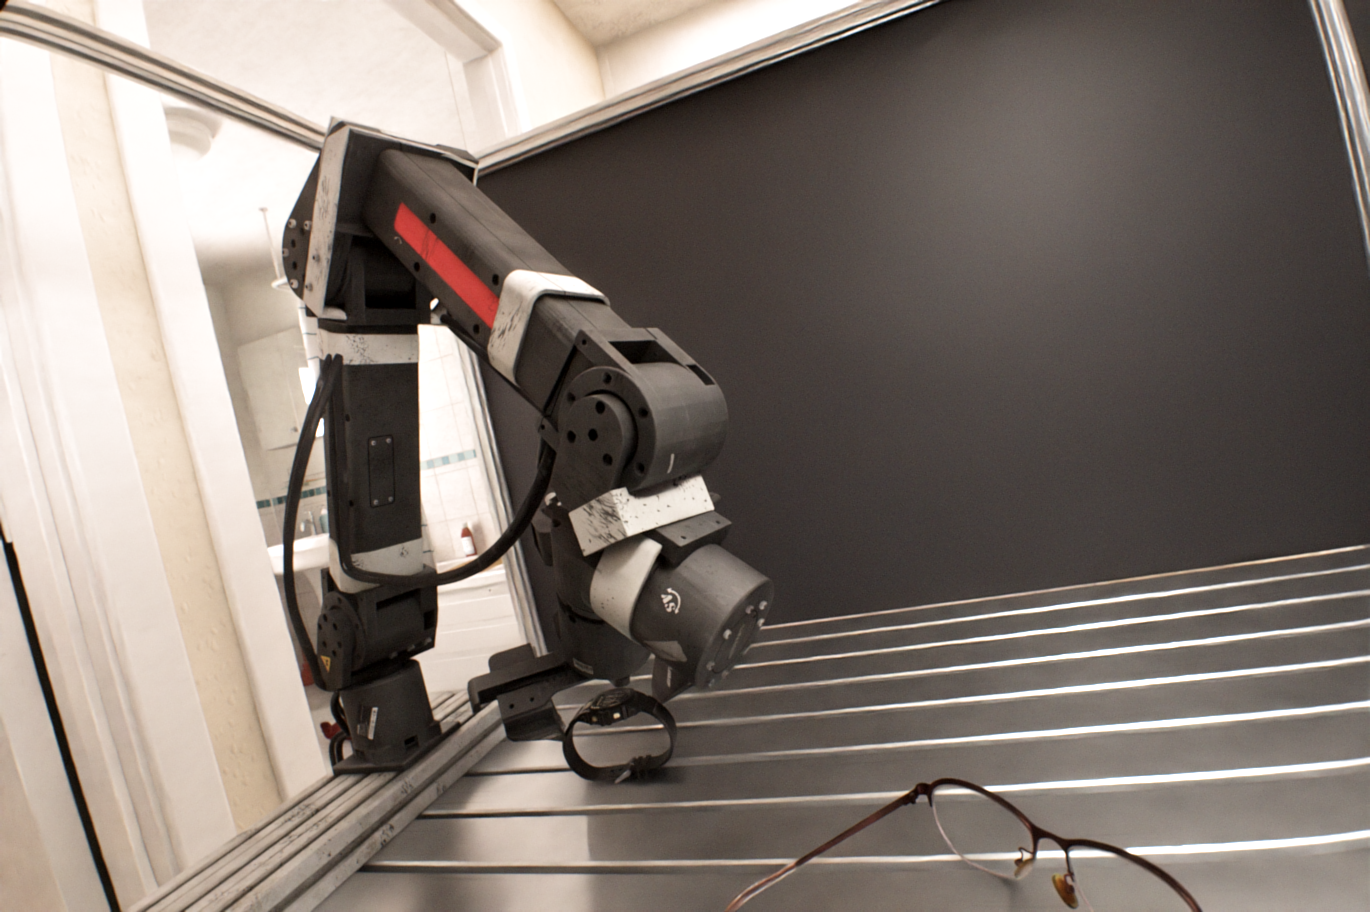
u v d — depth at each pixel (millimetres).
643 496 312
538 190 761
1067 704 434
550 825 428
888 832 348
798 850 350
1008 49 612
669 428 301
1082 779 354
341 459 433
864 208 664
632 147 725
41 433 615
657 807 426
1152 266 599
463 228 351
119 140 716
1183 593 575
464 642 2853
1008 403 647
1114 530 632
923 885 305
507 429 807
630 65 2399
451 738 531
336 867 408
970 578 674
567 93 2070
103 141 706
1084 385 626
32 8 396
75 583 624
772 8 2245
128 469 659
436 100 2523
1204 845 288
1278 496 590
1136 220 598
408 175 370
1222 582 571
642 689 634
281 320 3800
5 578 639
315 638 3977
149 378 710
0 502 641
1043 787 358
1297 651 430
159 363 723
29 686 640
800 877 329
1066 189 612
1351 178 546
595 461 305
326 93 2318
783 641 684
